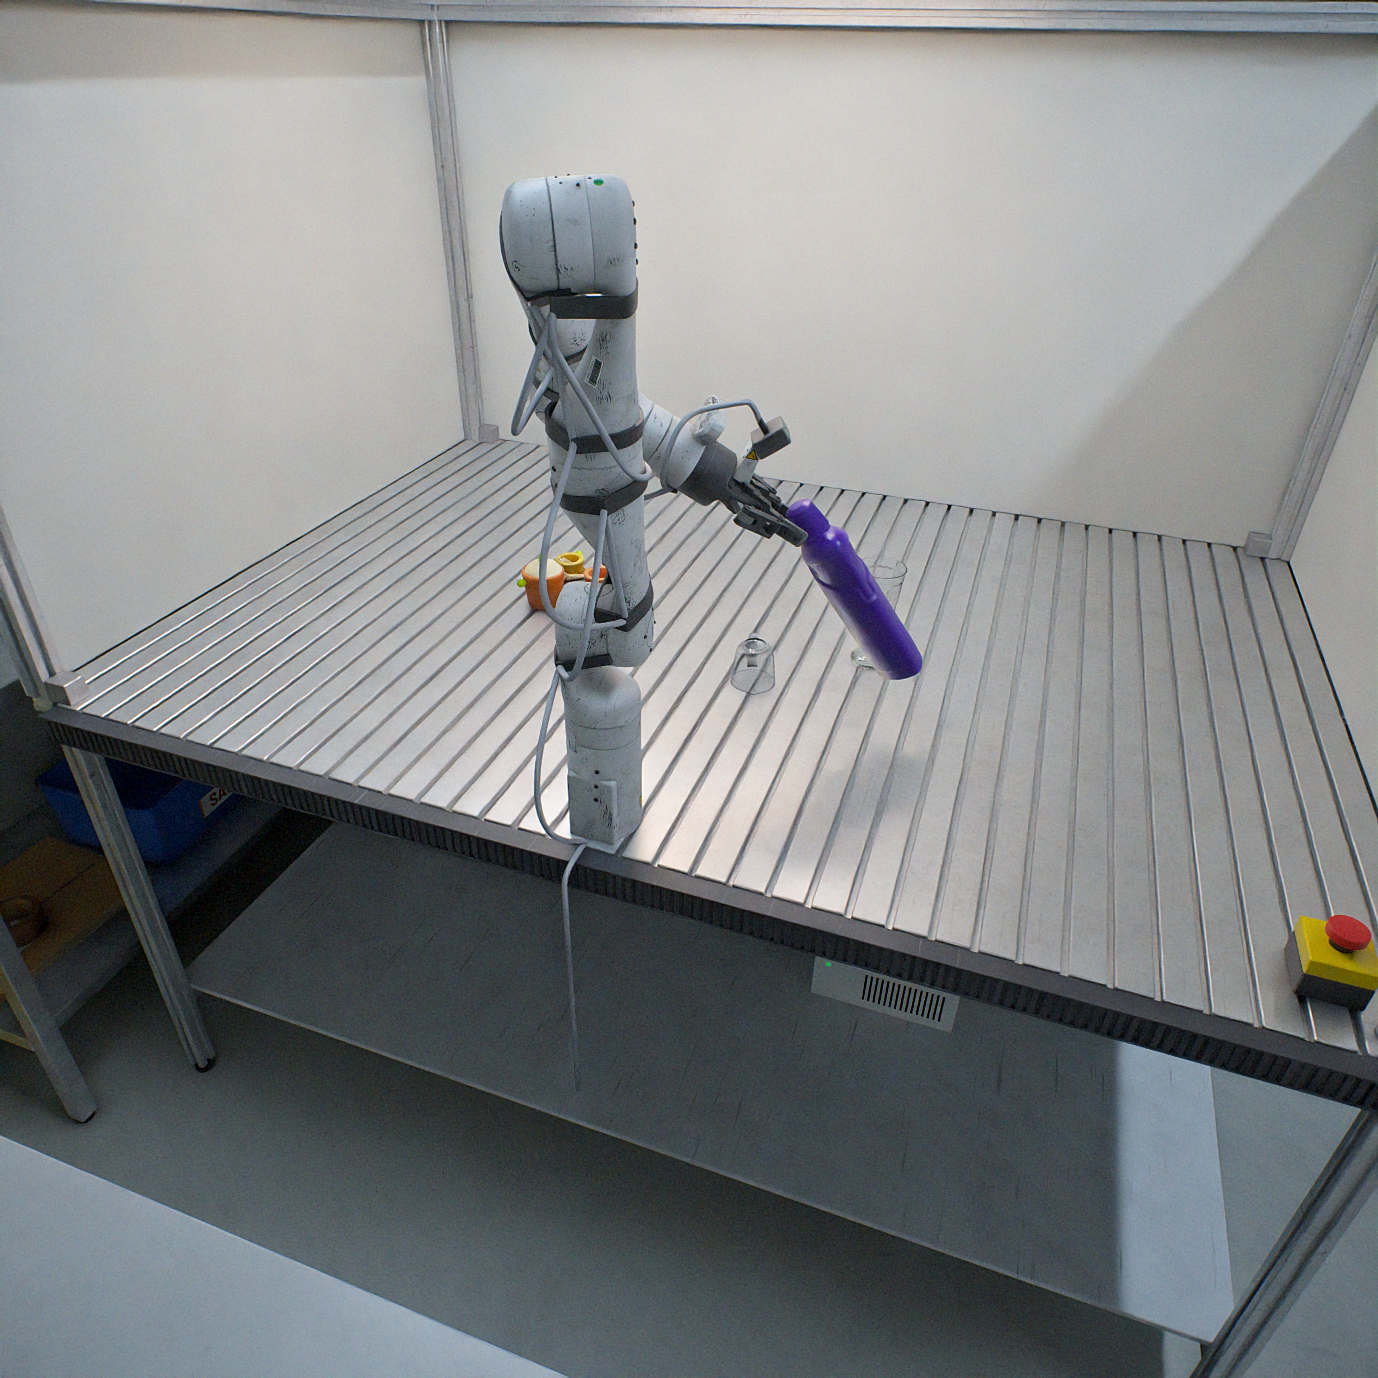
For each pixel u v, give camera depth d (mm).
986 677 1601
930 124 1830
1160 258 1813
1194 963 1087
